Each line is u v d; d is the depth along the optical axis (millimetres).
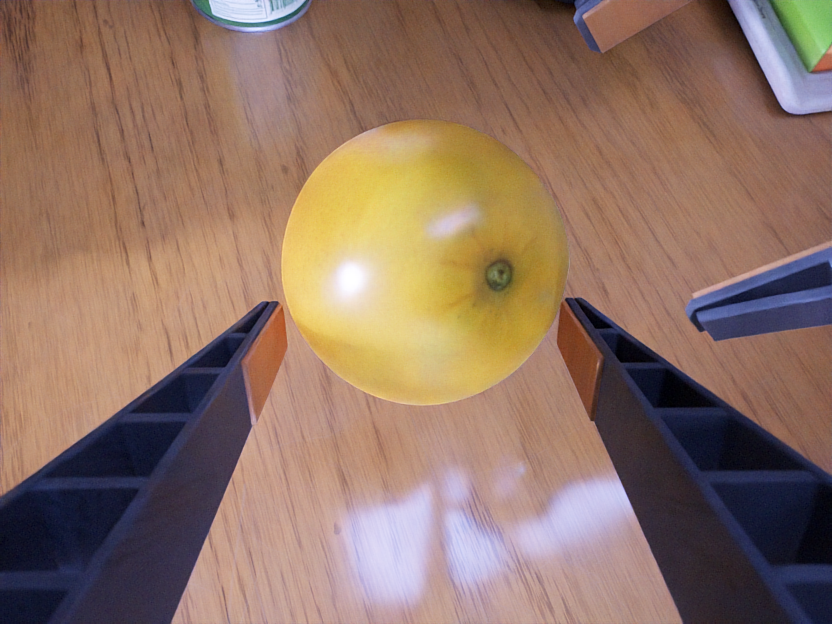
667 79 346
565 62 344
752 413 262
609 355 101
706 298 86
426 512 231
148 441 85
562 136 320
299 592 216
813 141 336
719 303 86
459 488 236
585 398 110
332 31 338
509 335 105
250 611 212
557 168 311
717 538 63
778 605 53
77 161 285
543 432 249
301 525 225
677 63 353
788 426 261
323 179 111
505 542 229
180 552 76
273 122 306
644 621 222
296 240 112
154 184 283
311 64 325
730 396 264
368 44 336
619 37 121
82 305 254
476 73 334
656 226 300
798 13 346
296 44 331
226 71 318
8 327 247
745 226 306
